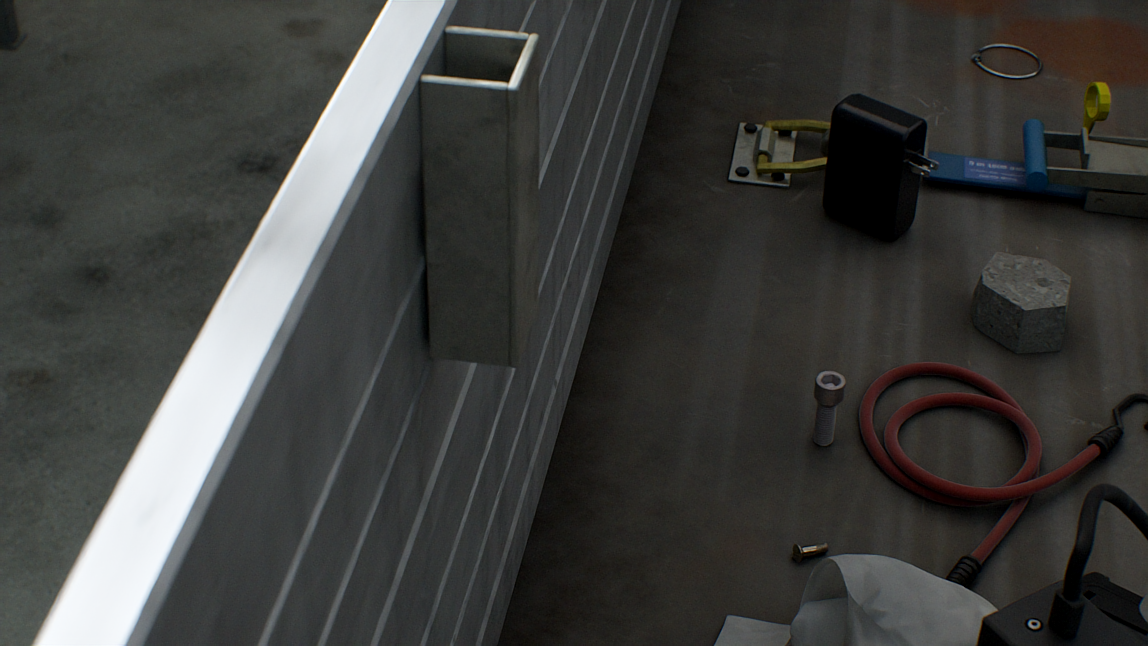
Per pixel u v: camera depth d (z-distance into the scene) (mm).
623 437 1087
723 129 1369
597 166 1131
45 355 2752
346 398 587
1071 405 1114
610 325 1175
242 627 499
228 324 506
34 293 2880
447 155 641
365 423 616
